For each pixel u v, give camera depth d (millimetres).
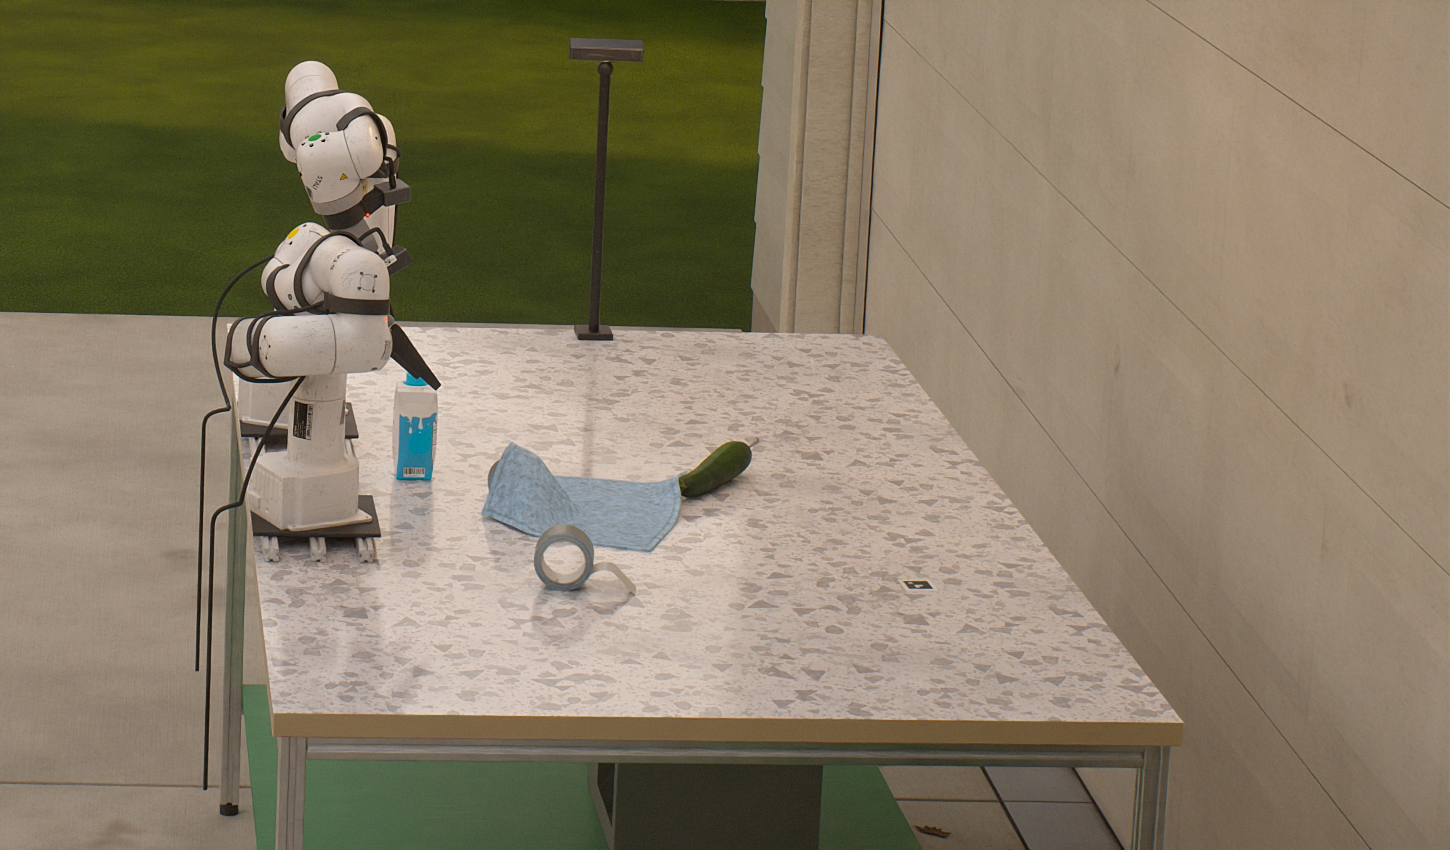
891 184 8659
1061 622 4972
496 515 5328
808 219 8950
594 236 6325
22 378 9172
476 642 4821
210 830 6405
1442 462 4844
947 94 8080
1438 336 4872
